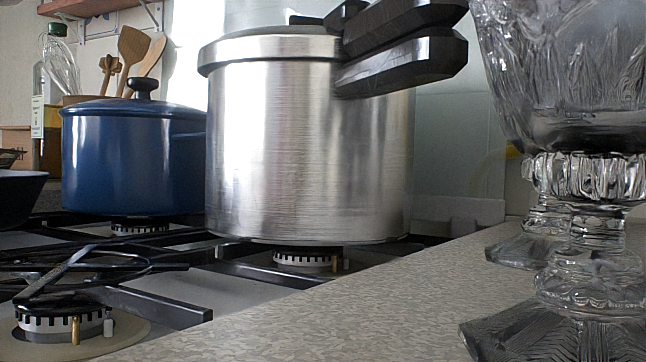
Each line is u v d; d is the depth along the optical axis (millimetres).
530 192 619
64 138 610
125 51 953
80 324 298
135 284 439
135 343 303
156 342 159
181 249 609
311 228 428
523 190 623
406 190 482
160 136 594
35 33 1243
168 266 324
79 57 1126
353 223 436
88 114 580
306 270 504
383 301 215
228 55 432
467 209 588
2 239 630
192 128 622
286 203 428
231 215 450
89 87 1107
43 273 326
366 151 438
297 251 498
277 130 427
